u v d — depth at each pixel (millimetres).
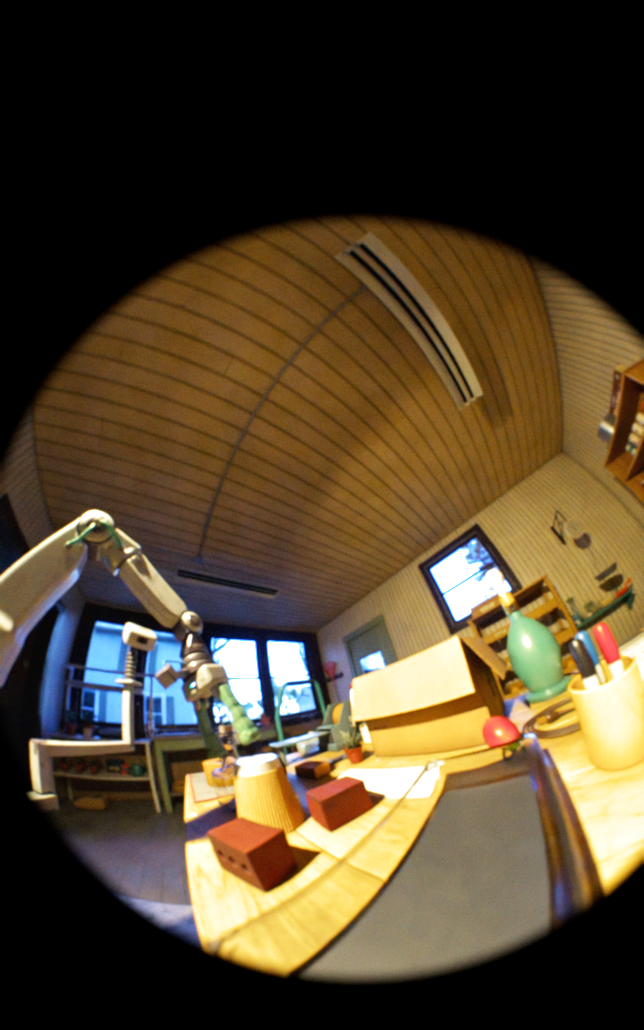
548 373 638
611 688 80
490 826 89
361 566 2711
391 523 2140
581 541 1337
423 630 2617
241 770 186
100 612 1405
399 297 297
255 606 2819
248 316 319
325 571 2590
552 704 271
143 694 1429
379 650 3080
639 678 64
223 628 2900
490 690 369
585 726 98
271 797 173
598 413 566
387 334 574
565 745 139
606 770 60
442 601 2531
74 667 797
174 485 1009
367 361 731
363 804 192
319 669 3903
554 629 1492
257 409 834
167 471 895
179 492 1076
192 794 227
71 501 499
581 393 571
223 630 2884
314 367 711
